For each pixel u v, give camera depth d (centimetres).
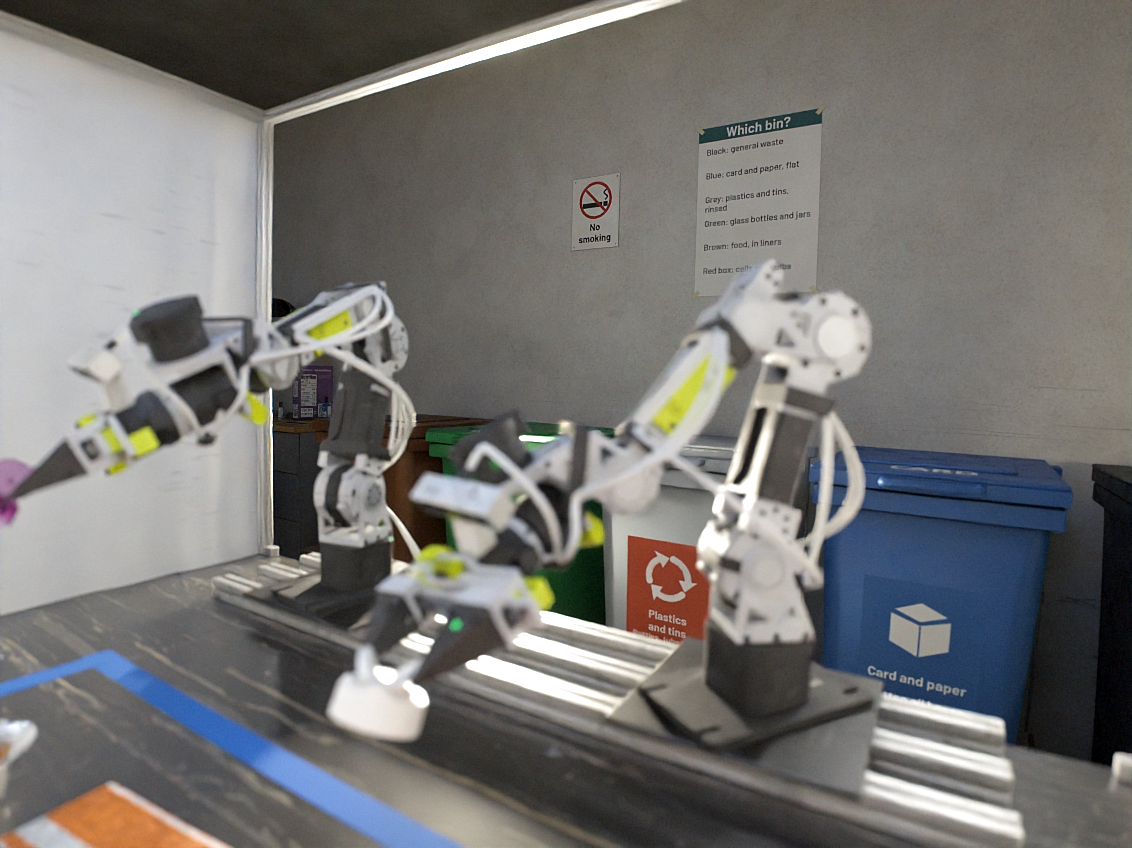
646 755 59.7
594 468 56.0
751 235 214.8
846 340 58.1
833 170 199.6
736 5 213.5
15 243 85.7
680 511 162.4
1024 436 175.1
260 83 310.4
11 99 83.8
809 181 203.6
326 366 325.8
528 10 244.4
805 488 208.9
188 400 63.5
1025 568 122.4
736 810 51.9
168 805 49.9
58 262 90.7
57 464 53.0
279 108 112.8
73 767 53.8
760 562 58.5
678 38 225.5
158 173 102.0
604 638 80.2
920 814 47.7
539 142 260.0
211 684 70.3
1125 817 50.0
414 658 76.0
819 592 207.7
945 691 132.0
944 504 128.2
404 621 52.1
